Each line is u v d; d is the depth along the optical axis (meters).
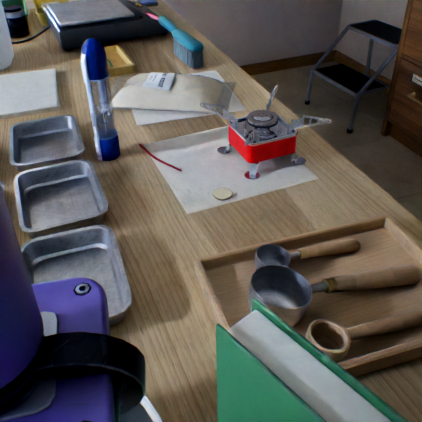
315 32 3.308
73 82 1.132
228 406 0.272
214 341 0.522
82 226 0.675
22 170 0.799
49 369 0.126
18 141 0.901
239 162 0.816
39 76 1.142
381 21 2.932
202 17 3.003
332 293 0.565
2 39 1.174
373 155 2.412
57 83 1.131
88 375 0.129
